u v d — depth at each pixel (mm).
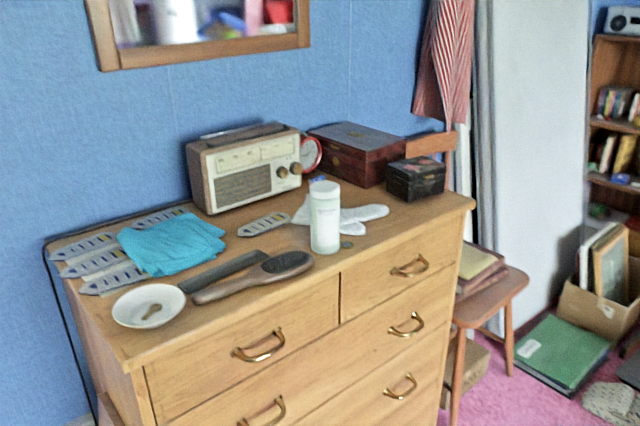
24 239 979
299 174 1164
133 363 689
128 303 774
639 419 1568
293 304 884
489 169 1700
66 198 1004
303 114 1323
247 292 825
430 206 1119
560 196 1997
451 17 1390
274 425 899
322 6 1240
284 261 871
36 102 909
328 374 1035
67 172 987
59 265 905
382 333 1116
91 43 933
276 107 1259
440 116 1583
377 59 1428
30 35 866
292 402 987
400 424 1344
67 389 1159
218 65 1115
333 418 1109
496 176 1682
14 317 1021
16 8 840
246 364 860
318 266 896
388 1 1376
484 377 1800
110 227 1036
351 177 1231
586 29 1907
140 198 1107
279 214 1074
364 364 1113
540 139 1822
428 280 1165
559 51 1801
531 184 1838
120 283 840
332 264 902
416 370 1291
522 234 1856
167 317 745
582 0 1849
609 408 1613
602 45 2217
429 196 1155
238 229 1013
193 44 1040
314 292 910
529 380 1786
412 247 1070
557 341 1883
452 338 1802
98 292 818
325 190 876
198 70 1089
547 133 1849
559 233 2048
